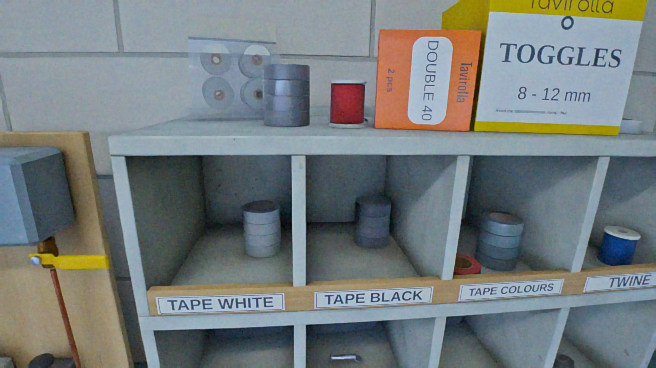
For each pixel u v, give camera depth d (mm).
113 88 583
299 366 429
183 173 516
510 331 557
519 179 535
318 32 592
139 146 328
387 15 595
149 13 555
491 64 400
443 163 405
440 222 415
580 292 440
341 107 417
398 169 581
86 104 585
